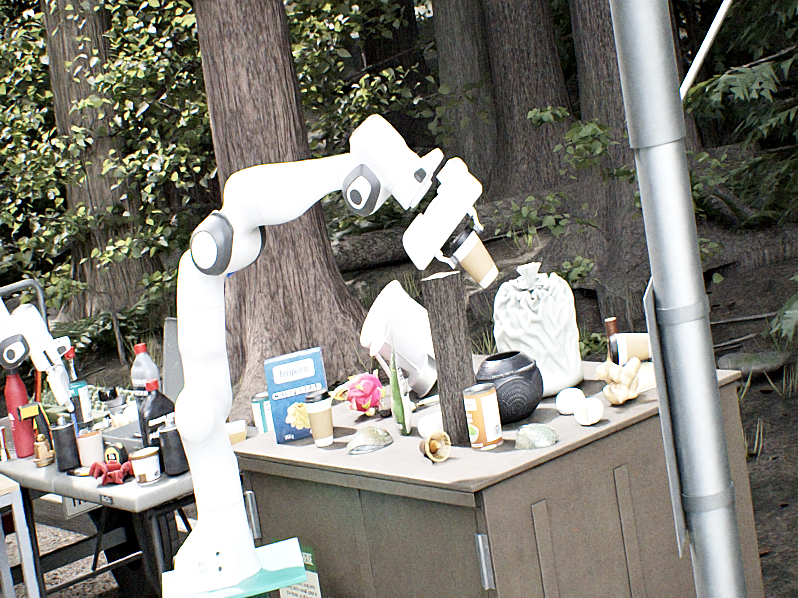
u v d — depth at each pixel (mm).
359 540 5164
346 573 5249
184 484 6458
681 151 2012
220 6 11275
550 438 4826
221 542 5040
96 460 6900
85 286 13356
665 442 1989
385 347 5658
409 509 4949
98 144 14277
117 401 7523
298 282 11423
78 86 14243
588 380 5355
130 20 12392
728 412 5070
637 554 4914
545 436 4826
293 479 5382
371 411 5474
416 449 5084
